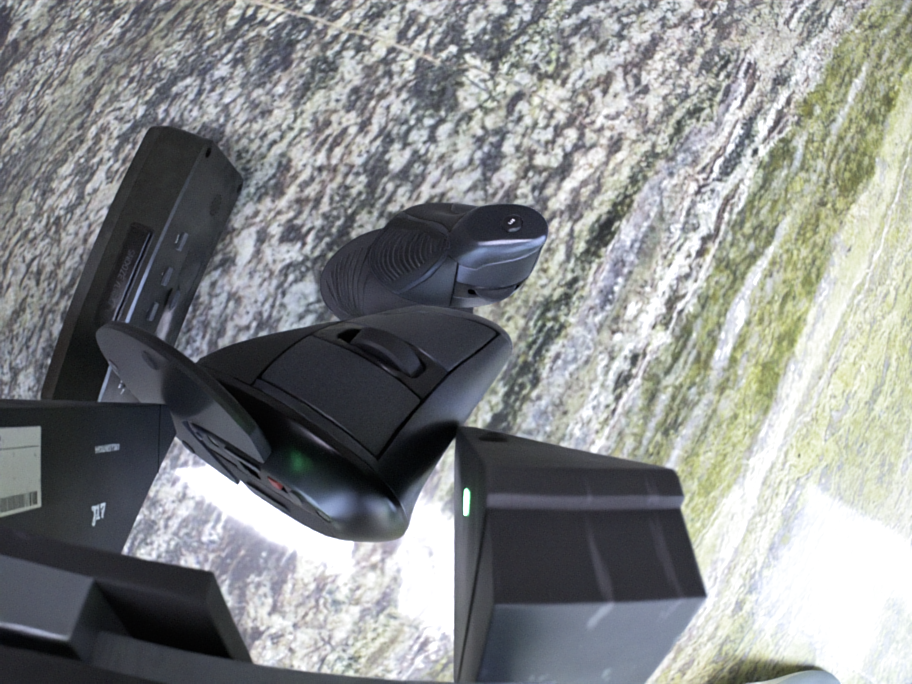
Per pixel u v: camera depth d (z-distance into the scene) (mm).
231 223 320
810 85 354
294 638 306
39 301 308
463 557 105
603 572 64
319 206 324
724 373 333
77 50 320
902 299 348
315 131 327
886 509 336
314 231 323
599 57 342
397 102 331
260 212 321
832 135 352
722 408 332
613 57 343
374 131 329
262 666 53
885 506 336
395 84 332
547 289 329
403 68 333
